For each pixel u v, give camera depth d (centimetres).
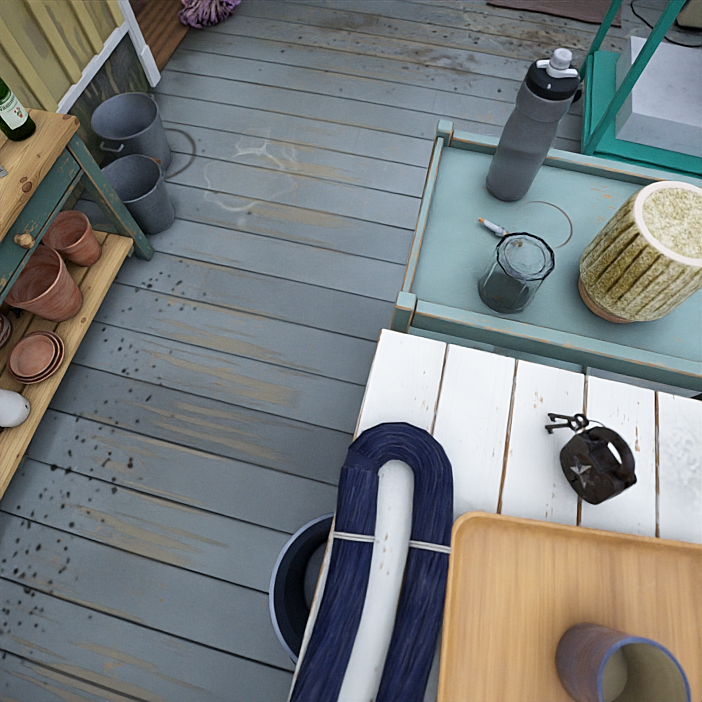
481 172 74.9
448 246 68.9
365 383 129.5
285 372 130.8
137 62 168.6
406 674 40.7
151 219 142.8
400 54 187.7
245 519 114.8
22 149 96.1
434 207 71.9
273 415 125.7
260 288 141.9
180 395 128.0
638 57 109.8
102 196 117.6
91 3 140.3
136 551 111.6
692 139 131.3
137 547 112.0
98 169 113.2
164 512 115.4
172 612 106.3
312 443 122.6
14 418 107.6
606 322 63.8
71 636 104.0
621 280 54.8
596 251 57.8
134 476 119.0
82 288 127.0
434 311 62.4
